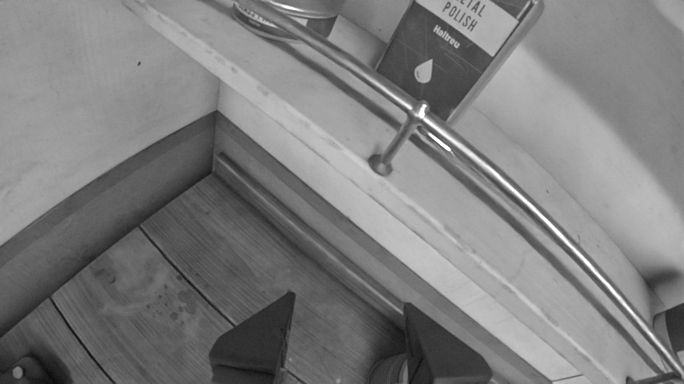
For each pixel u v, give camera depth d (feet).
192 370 1.208
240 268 1.607
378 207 1.351
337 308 1.668
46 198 0.913
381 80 0.431
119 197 1.348
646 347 0.534
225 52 0.581
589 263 0.376
